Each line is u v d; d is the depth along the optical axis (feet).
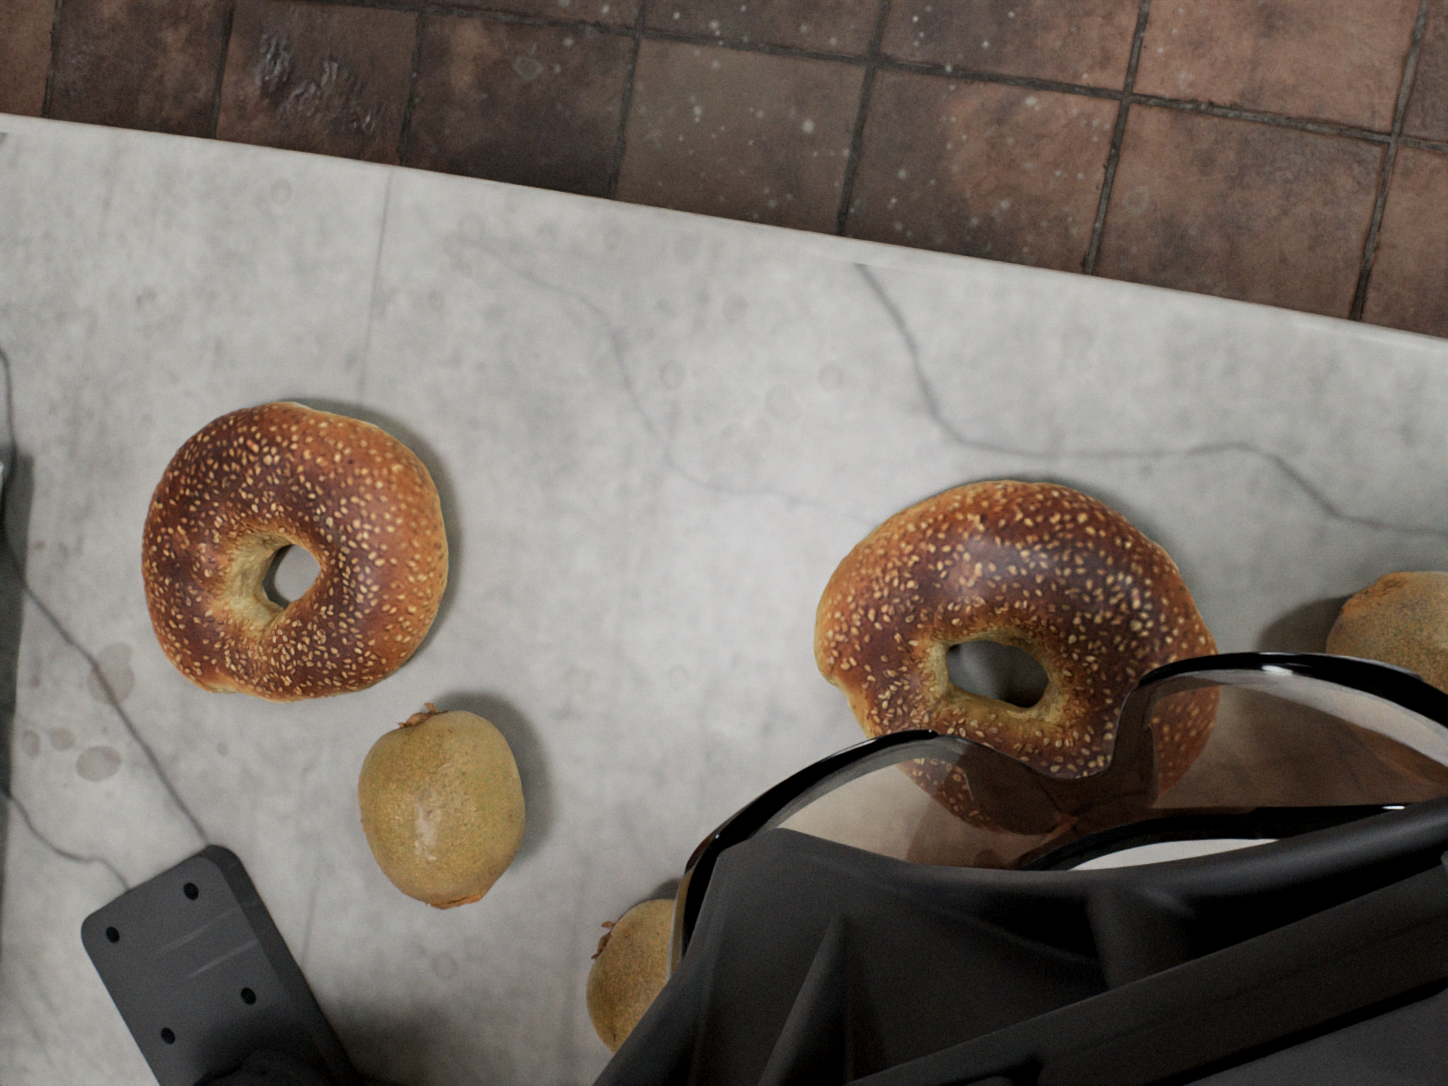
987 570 0.985
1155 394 1.023
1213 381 1.011
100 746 1.324
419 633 1.158
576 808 1.194
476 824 1.083
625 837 1.184
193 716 1.289
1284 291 3.611
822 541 1.105
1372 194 3.520
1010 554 0.978
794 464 1.103
